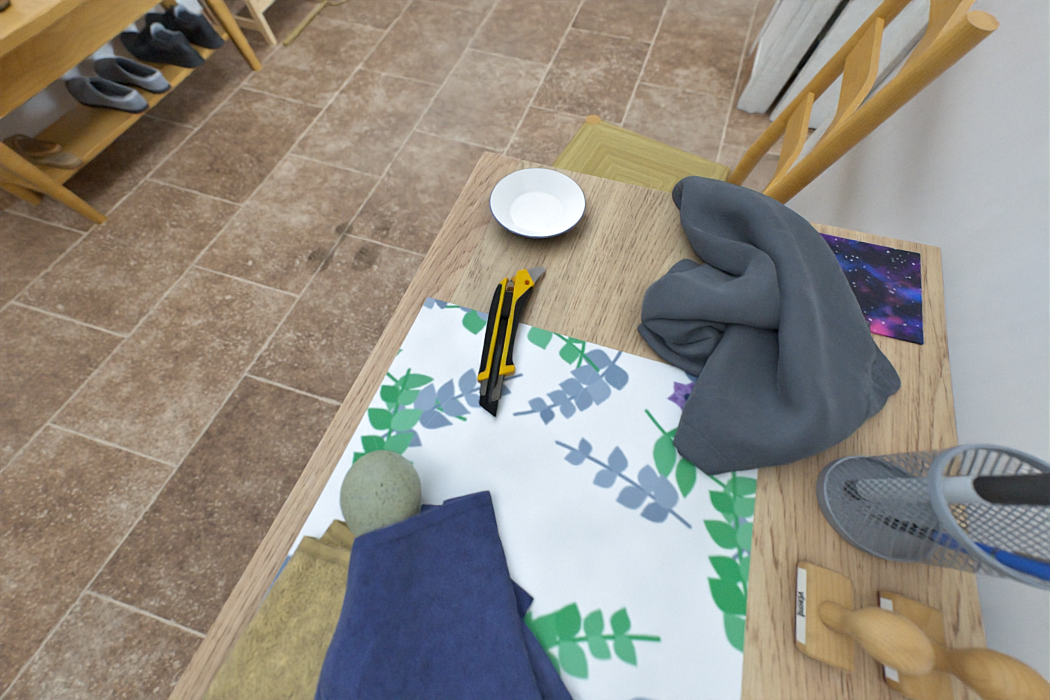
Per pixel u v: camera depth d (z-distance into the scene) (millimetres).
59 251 1359
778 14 1592
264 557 311
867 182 625
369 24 1905
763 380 351
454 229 446
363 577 259
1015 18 484
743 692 278
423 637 262
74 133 1389
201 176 1504
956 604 300
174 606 941
